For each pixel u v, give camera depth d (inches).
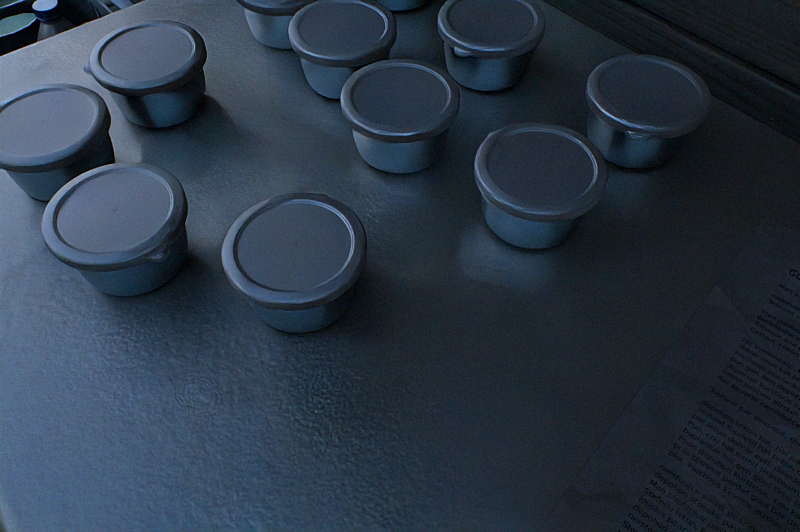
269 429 13.34
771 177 17.42
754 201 16.92
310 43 18.30
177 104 18.17
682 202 16.92
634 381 13.92
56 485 12.71
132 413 13.58
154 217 14.53
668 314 14.91
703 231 16.34
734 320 14.79
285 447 13.11
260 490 12.61
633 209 16.79
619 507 12.36
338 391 13.83
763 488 12.57
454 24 18.79
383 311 15.01
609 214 16.70
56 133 16.25
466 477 12.73
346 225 14.35
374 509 12.38
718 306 15.01
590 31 21.36
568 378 13.97
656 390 13.78
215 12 22.17
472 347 14.43
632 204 16.90
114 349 14.48
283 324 14.19
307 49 18.07
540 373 14.04
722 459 12.90
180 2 22.53
